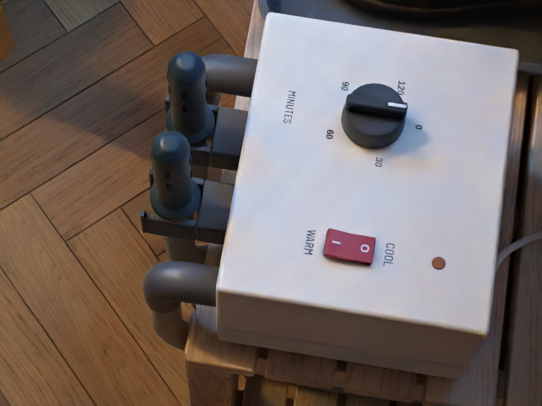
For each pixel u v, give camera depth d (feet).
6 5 5.111
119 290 4.728
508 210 3.678
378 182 3.193
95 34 5.079
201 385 3.851
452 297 3.098
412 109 3.263
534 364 3.528
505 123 3.256
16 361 4.629
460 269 3.122
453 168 3.211
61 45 5.059
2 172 4.872
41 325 4.682
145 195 4.857
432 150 3.226
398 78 3.291
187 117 3.266
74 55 5.046
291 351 3.477
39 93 4.987
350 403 4.216
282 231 3.143
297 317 3.184
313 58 3.304
